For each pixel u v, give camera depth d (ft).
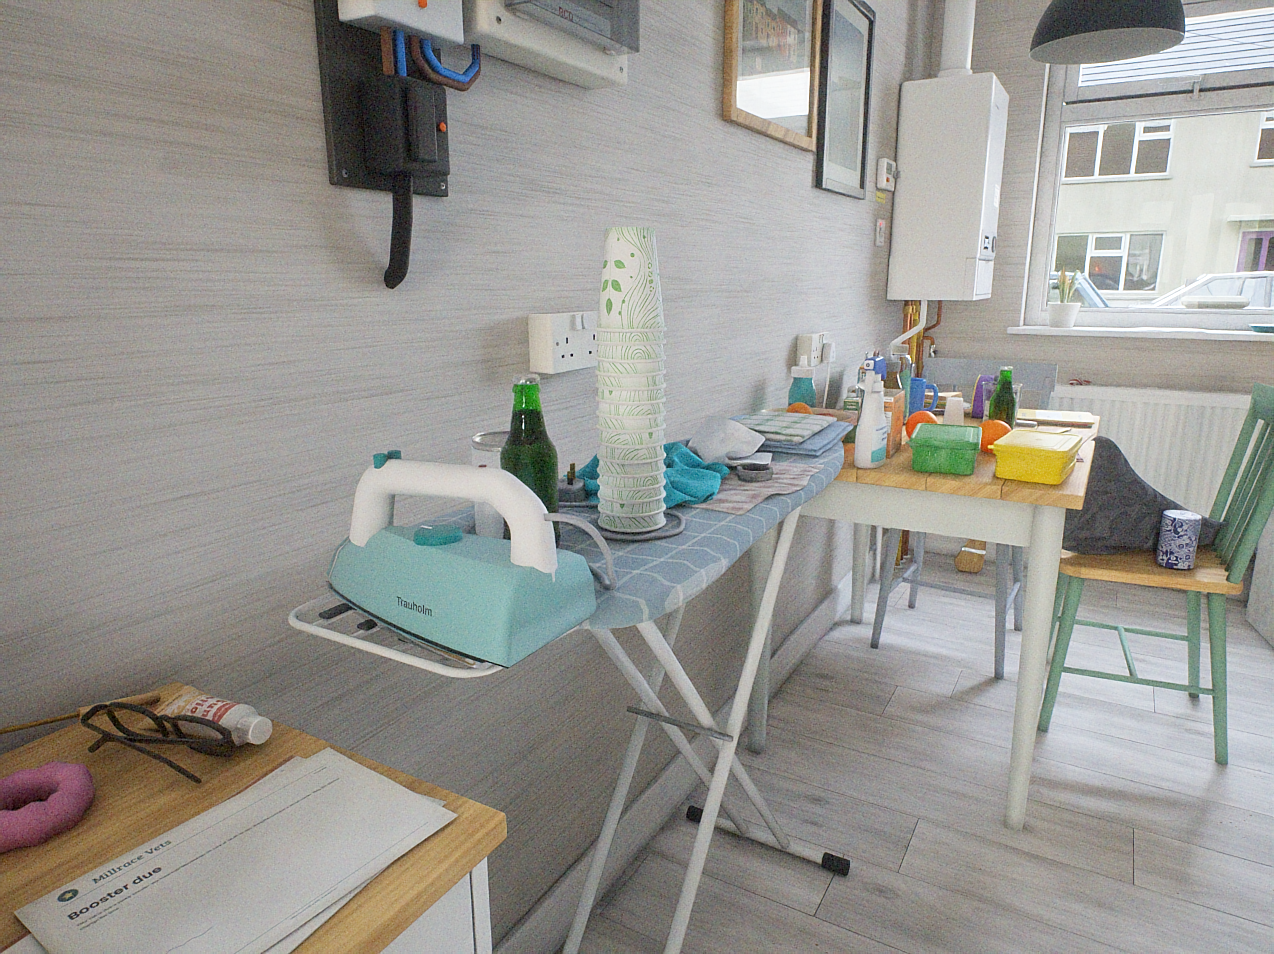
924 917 4.929
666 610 2.506
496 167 3.582
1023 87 9.784
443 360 3.434
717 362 5.784
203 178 2.470
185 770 1.972
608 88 4.250
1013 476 5.316
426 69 3.011
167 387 2.447
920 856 5.447
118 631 2.403
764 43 5.797
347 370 3.012
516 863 4.321
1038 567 5.244
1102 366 9.962
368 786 1.962
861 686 7.701
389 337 3.167
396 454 2.373
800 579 8.007
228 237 2.559
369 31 2.881
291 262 2.761
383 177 3.006
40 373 2.154
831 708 7.312
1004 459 5.327
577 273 4.197
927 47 10.001
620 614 2.397
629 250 2.856
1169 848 5.515
